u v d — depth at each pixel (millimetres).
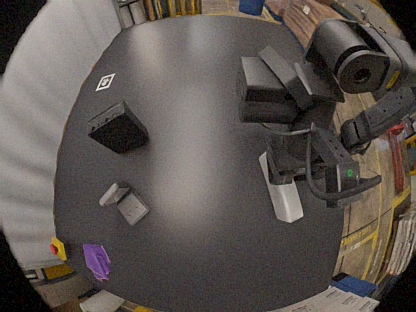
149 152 358
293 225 310
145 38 515
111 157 353
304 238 297
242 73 128
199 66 441
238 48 477
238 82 157
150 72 437
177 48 476
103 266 252
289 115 140
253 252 293
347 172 100
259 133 375
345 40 54
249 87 115
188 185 338
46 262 126
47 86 234
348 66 62
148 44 495
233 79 425
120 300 641
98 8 289
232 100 402
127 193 318
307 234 300
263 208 324
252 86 114
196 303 244
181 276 272
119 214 311
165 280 265
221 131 375
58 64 250
